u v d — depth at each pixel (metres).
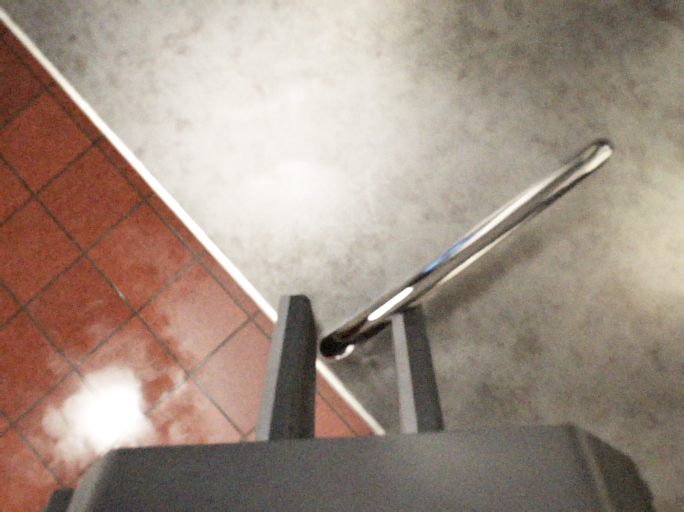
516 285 0.181
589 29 0.191
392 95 0.188
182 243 1.049
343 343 0.149
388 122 0.187
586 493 0.090
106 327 1.030
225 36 0.190
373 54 0.190
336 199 0.184
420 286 0.149
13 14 0.191
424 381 0.128
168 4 0.192
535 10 0.192
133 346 1.026
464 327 0.179
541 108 0.188
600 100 0.188
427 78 0.189
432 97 0.188
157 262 1.044
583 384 0.177
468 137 0.187
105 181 1.062
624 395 0.177
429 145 0.186
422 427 0.117
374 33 0.191
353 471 0.098
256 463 0.101
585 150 0.155
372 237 0.183
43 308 1.033
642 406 0.177
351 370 0.178
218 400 1.015
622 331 0.179
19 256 1.045
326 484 0.097
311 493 0.096
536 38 0.191
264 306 0.181
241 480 0.099
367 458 0.100
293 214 0.183
